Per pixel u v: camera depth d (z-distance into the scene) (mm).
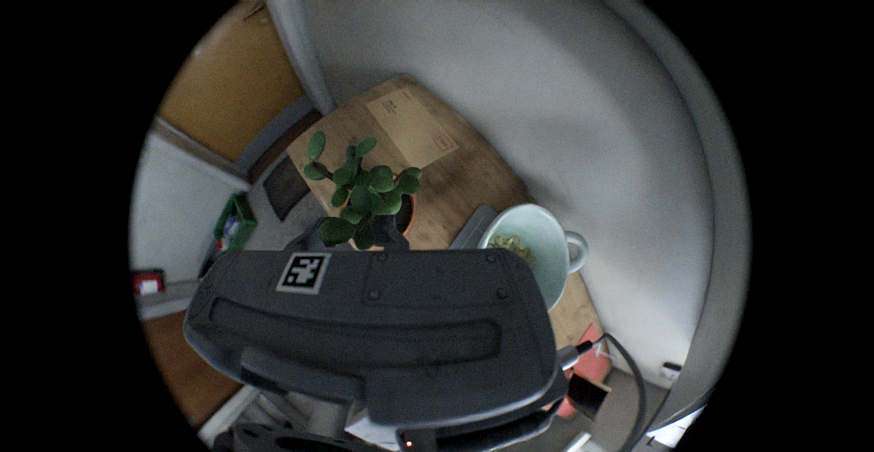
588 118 156
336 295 60
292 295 55
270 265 64
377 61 350
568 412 392
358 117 307
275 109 676
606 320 392
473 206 344
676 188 84
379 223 113
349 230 102
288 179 942
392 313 58
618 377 397
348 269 70
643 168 125
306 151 281
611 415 261
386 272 71
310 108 947
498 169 362
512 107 246
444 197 334
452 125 347
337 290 62
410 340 53
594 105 133
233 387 372
